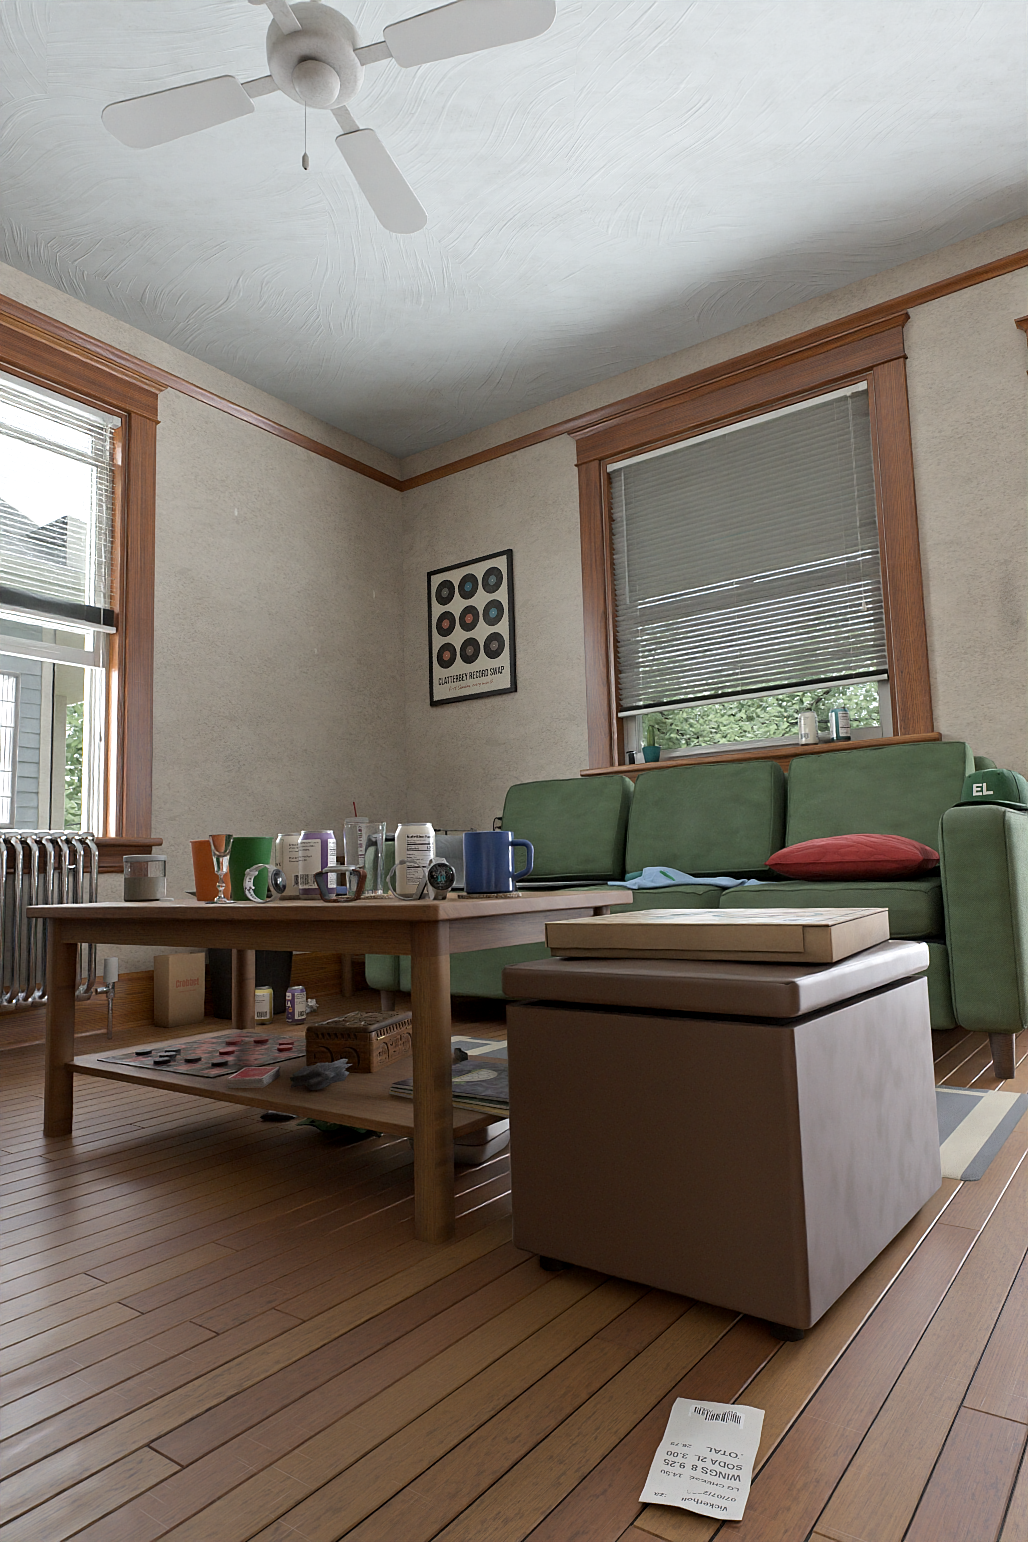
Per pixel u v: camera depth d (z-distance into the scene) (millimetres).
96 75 2356
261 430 3871
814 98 2491
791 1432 797
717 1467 747
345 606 4177
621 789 3329
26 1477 767
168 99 2024
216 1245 1245
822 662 3290
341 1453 786
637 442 3747
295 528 3976
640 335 3572
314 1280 1127
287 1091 1524
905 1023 1244
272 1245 1239
